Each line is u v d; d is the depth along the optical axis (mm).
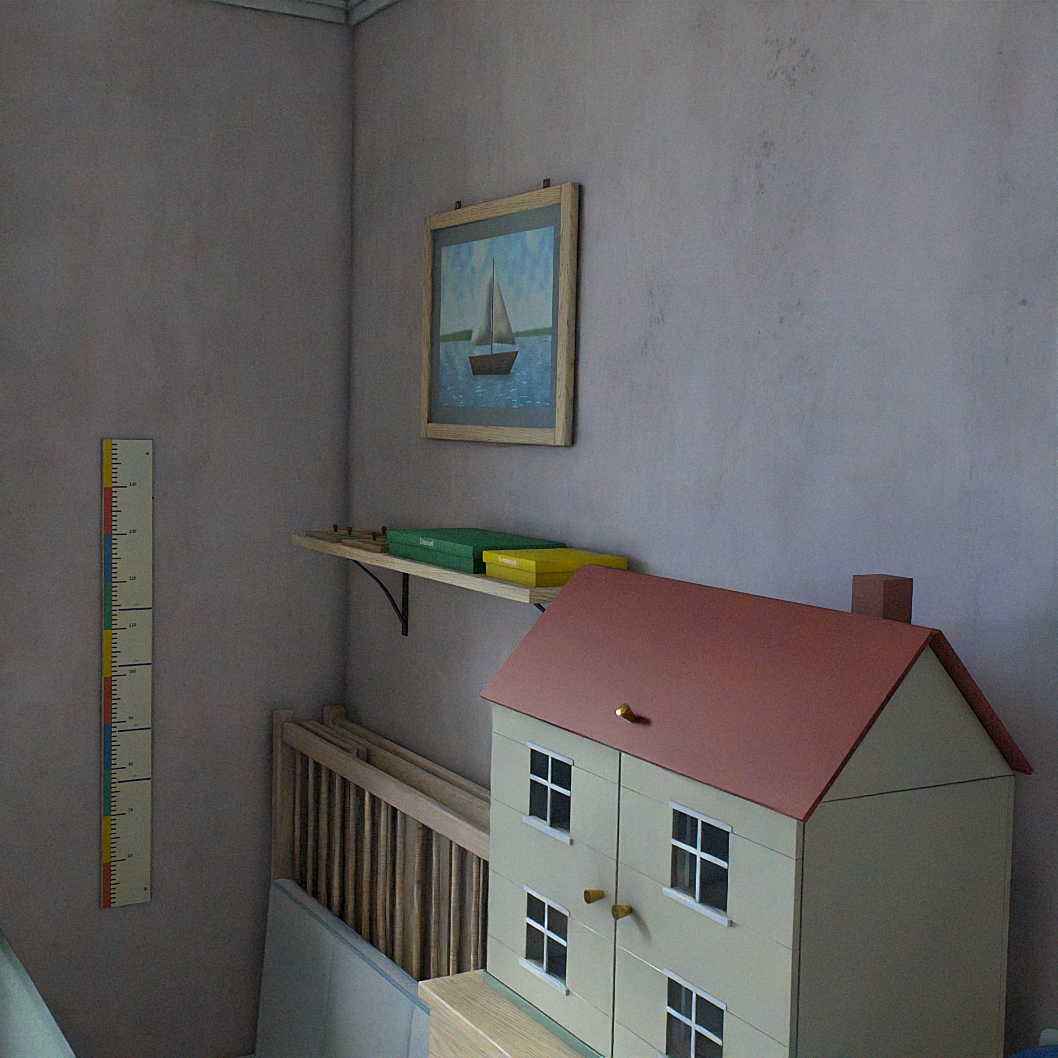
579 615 1930
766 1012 1459
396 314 3071
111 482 3042
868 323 1844
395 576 3101
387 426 3122
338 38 3222
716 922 1528
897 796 1478
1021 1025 1656
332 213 3246
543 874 1839
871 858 1466
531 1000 1871
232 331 3153
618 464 2346
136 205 3031
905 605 1627
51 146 2938
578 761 1760
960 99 1706
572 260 2430
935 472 1749
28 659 2995
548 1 2508
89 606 3048
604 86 2361
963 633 1716
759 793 1455
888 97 1807
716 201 2110
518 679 1919
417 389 2989
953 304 1720
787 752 1470
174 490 3118
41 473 2978
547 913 1831
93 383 3015
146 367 3067
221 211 3121
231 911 3259
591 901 1704
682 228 2183
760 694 1563
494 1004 1910
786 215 1977
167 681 3143
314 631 3304
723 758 1529
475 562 2377
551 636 1940
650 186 2254
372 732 3133
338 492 3306
